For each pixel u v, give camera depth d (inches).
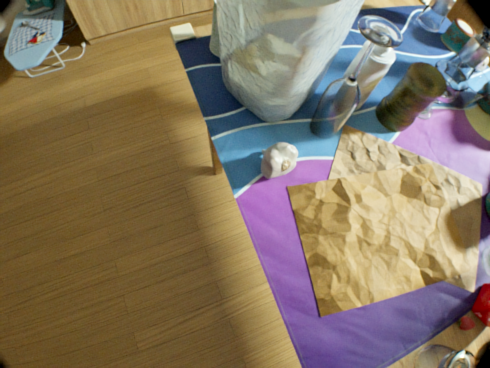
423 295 15.17
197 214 44.51
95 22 51.38
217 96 19.67
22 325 36.44
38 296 38.29
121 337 37.16
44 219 42.77
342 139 18.80
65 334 36.65
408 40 23.52
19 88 52.58
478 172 18.58
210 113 19.10
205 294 40.09
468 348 13.97
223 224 44.11
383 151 18.64
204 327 38.39
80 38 58.41
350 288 15.16
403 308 14.87
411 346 14.08
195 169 47.46
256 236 16.06
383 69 15.39
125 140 48.89
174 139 49.44
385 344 14.11
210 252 42.38
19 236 41.44
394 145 18.87
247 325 38.78
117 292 39.45
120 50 57.17
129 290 39.67
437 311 14.83
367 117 19.70
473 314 14.79
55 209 43.51
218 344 37.64
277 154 15.90
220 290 40.41
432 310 14.85
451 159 18.83
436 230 16.63
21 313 37.08
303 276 15.35
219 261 41.95
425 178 17.99
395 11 25.19
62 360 35.23
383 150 18.67
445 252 16.11
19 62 45.45
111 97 52.31
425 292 15.24
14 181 44.89
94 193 44.92
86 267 40.47
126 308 38.70
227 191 46.25
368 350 13.98
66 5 57.61
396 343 14.14
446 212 17.13
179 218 44.12
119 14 52.01
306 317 14.54
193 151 48.73
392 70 21.77
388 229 16.51
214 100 19.53
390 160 18.40
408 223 16.72
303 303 14.81
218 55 20.96
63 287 39.12
